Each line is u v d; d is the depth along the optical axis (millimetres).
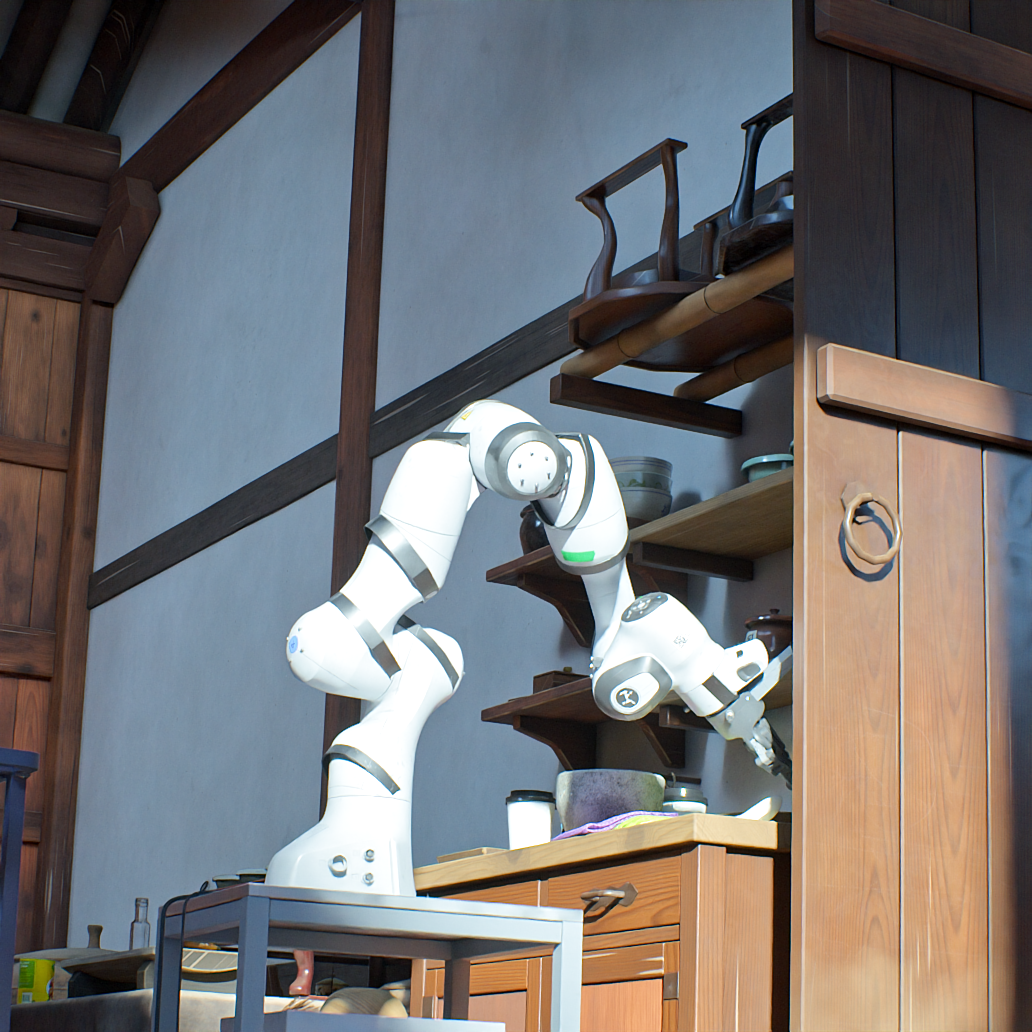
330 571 6046
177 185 7539
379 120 6145
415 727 3224
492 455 3159
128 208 7585
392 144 6105
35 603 7729
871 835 3256
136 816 7020
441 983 3889
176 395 7249
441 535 3194
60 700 7568
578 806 3711
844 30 3480
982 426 3459
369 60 6263
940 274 3527
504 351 5358
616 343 4217
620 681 3350
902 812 3292
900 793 3300
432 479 3179
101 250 7764
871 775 3276
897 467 3417
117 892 7071
